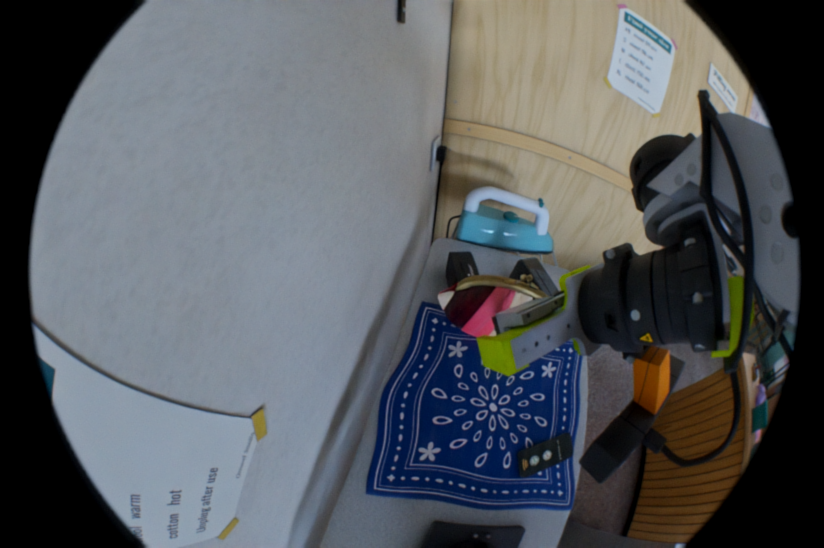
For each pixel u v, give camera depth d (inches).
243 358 4.30
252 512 3.23
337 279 8.86
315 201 6.11
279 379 5.90
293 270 5.94
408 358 13.15
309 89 3.94
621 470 22.24
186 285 2.59
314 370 8.24
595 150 17.27
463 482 8.26
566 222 26.16
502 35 11.57
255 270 4.44
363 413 18.51
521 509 6.57
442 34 11.13
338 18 3.05
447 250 19.43
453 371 12.75
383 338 19.82
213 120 2.11
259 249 4.43
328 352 9.32
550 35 9.57
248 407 4.40
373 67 5.93
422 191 20.69
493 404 11.31
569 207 24.32
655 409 2.37
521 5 7.84
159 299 2.00
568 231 27.07
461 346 13.83
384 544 5.40
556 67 12.25
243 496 3.18
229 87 2.01
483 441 9.86
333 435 11.47
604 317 3.67
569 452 8.35
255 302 4.61
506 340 4.23
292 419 6.75
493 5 8.86
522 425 10.28
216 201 2.91
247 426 4.21
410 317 15.18
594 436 31.07
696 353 36.44
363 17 3.77
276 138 3.79
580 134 16.81
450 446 9.76
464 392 11.88
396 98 8.84
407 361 13.05
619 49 6.63
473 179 26.49
